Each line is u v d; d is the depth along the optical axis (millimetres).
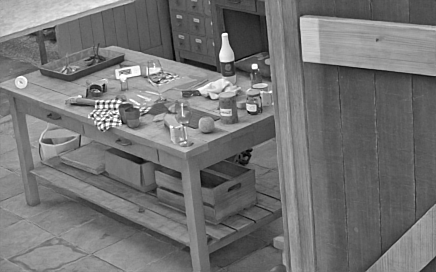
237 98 5523
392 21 2591
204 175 5952
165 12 8801
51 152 6808
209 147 5102
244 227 5462
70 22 8195
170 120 5274
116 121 5461
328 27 2671
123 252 5838
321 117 2817
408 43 2556
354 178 2826
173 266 5632
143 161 6382
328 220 2927
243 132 5235
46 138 7031
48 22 2298
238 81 5893
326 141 2836
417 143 2674
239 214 5600
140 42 8705
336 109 2780
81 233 6112
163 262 5685
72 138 6994
